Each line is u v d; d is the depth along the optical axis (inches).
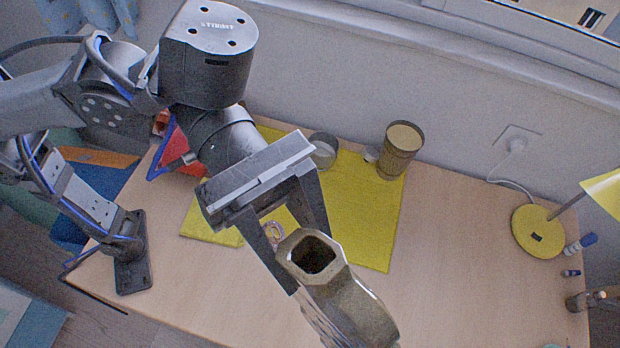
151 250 28.05
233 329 25.27
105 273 26.57
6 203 46.52
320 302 9.85
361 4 26.64
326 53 29.50
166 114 31.17
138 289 25.81
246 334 25.16
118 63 10.35
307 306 11.60
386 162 31.44
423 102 30.66
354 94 32.41
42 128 12.38
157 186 31.43
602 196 19.58
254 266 28.13
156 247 28.23
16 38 40.11
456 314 27.15
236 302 26.41
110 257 27.34
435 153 35.59
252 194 9.84
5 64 44.91
